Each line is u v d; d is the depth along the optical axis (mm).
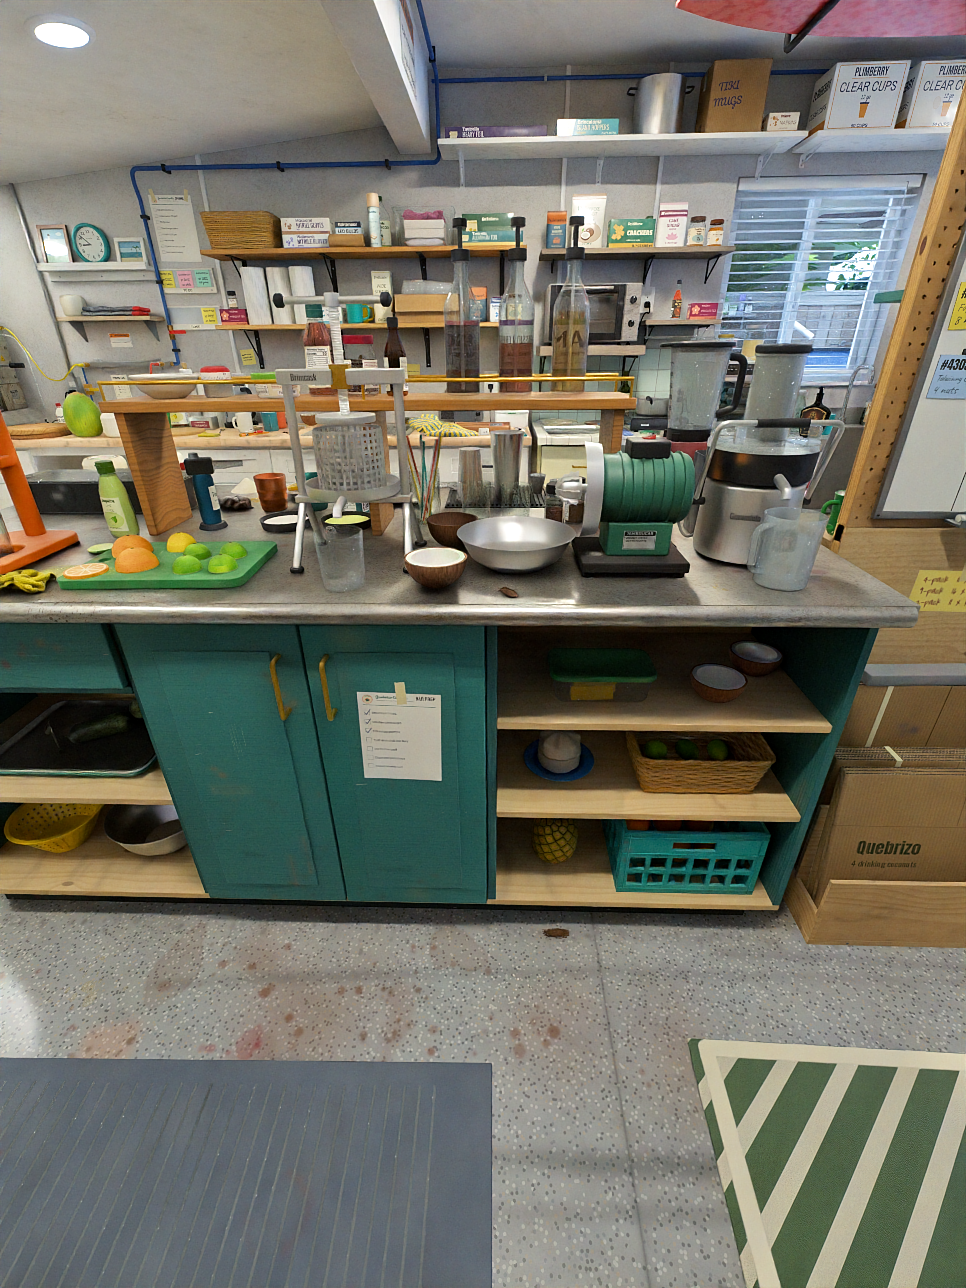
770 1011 1247
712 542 1106
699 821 1500
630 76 2560
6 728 1498
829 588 999
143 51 1876
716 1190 983
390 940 1405
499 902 1373
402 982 1311
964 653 1365
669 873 1350
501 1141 1047
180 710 1104
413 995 1285
